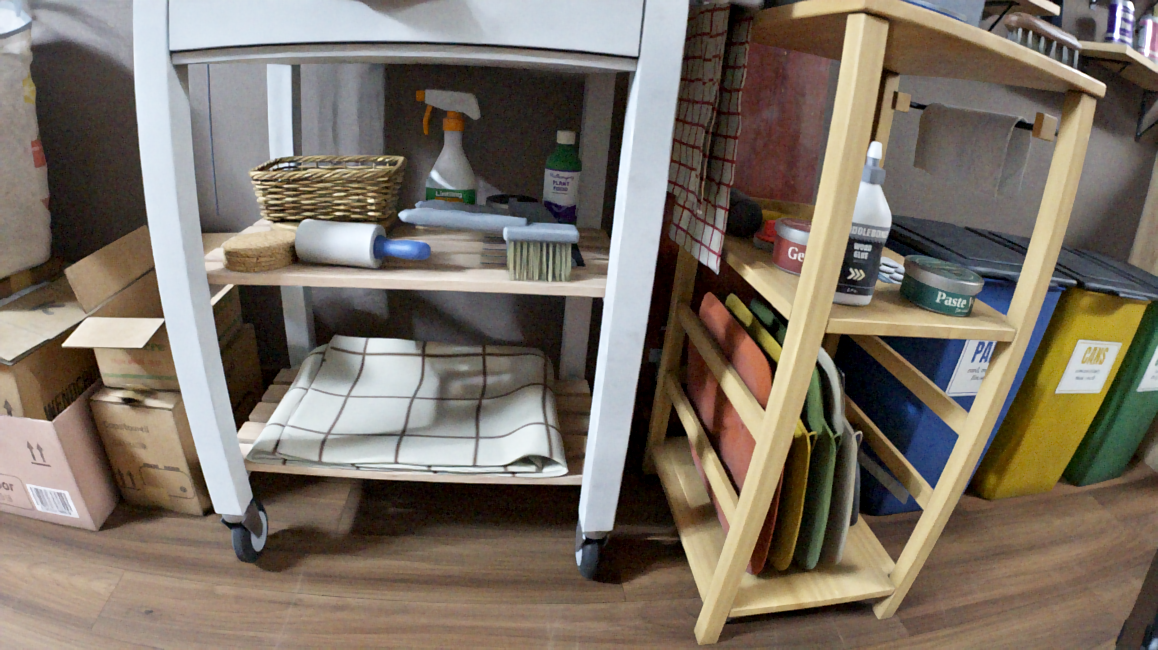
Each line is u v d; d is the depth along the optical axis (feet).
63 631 1.896
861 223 1.732
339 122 3.178
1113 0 2.736
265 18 1.520
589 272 2.357
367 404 2.865
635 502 3.310
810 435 2.192
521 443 2.569
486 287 2.144
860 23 1.348
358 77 3.079
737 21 2.100
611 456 2.340
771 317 2.576
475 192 2.832
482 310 3.783
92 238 3.260
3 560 2.115
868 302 1.861
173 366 2.519
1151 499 3.312
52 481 2.324
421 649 2.267
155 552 2.472
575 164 2.767
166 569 2.393
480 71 3.141
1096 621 2.315
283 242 2.155
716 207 2.358
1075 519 3.167
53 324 2.406
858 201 1.720
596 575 2.769
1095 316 2.744
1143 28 2.729
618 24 1.644
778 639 2.427
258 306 3.613
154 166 1.668
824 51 2.399
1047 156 3.621
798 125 3.244
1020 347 1.860
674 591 2.697
